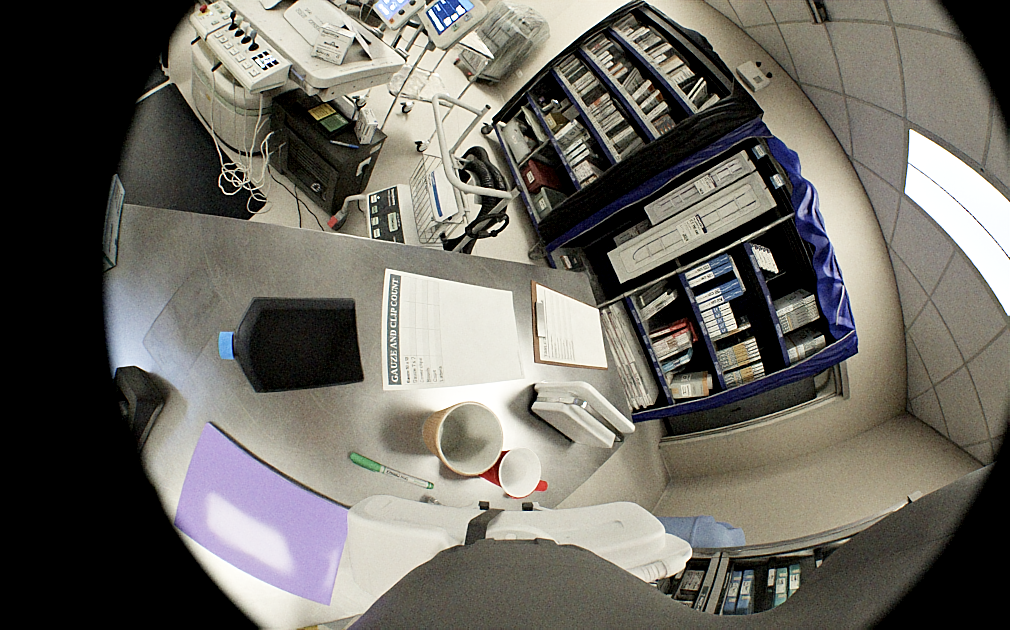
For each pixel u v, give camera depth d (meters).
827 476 1.020
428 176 0.862
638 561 0.076
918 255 0.661
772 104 1.465
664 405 1.819
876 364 1.124
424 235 0.930
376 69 0.559
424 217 0.838
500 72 2.791
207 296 0.106
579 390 0.434
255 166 0.561
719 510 1.453
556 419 0.458
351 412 0.237
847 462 0.976
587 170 1.812
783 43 1.031
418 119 1.657
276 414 0.150
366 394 0.267
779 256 1.601
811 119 1.286
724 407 2.337
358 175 0.906
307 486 0.136
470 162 0.910
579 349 0.702
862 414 1.163
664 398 1.935
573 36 2.395
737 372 1.383
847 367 1.323
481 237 0.833
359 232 1.039
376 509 0.080
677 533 1.007
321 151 0.644
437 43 0.455
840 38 0.490
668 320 2.195
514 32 2.115
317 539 0.097
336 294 0.284
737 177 1.295
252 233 0.182
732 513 1.327
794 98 1.325
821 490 0.930
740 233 1.766
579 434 0.471
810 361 1.037
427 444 0.273
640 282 2.310
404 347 0.346
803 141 1.387
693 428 2.553
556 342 0.640
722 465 2.044
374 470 0.216
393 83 0.993
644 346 2.354
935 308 0.522
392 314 0.351
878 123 0.632
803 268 1.469
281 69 0.245
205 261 0.107
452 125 1.992
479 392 0.419
